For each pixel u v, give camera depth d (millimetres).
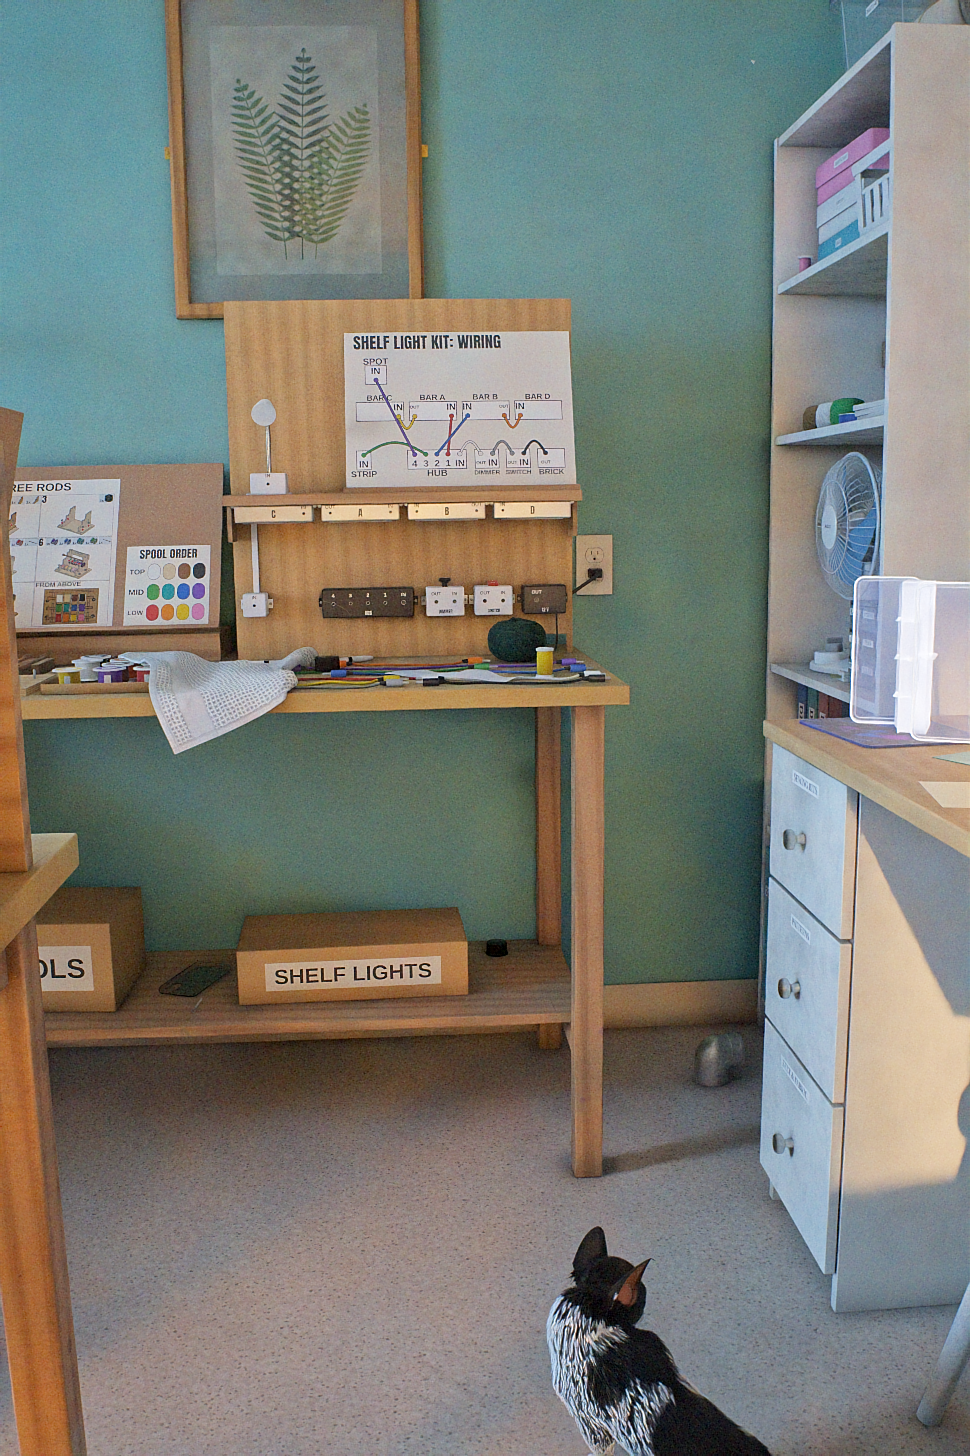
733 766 2546
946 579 1884
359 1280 1747
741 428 2433
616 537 2454
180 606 2248
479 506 2116
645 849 2564
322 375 2180
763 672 2517
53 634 2222
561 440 2163
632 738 2523
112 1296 1711
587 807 1911
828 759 1554
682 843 2566
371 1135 2168
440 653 2275
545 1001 2186
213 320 2338
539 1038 2508
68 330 2325
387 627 2261
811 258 2297
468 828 2533
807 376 2386
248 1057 2492
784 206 2330
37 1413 1025
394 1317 1662
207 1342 1612
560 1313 1323
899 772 1448
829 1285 1711
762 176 2355
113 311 2324
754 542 2472
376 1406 1489
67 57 2243
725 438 2435
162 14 2241
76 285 2312
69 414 2350
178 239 2290
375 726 2487
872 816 1535
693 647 2500
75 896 2289
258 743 2478
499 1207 1932
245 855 2514
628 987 2605
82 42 2240
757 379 2419
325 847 2521
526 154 2323
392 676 1905
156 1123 2217
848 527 2210
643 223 2357
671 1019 2617
